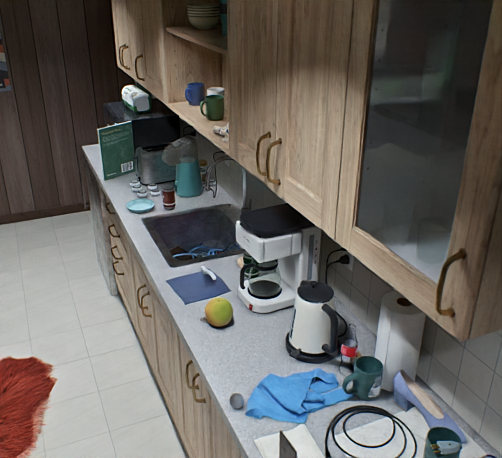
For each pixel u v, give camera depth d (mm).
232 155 2025
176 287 2202
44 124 4642
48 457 2592
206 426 2011
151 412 2845
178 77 2687
